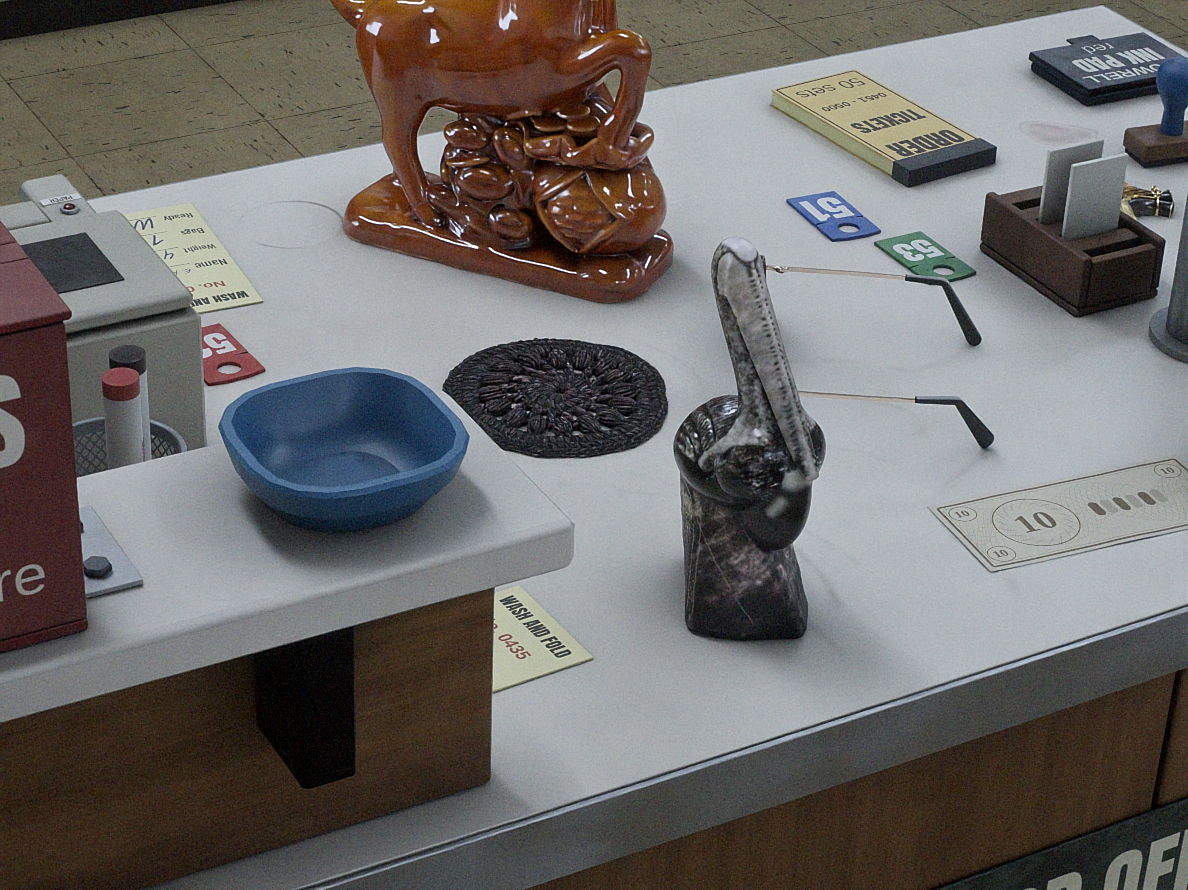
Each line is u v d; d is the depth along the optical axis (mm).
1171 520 1404
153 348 1345
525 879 1191
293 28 4302
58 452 942
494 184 1592
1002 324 1585
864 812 1333
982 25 4422
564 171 1576
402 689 1141
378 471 1083
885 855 1358
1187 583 1354
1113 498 1421
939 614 1323
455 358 1525
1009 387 1520
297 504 1022
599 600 1322
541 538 1058
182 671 1000
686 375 1518
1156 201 1716
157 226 1650
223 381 1490
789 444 1230
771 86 1873
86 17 4273
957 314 1555
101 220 1409
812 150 1784
